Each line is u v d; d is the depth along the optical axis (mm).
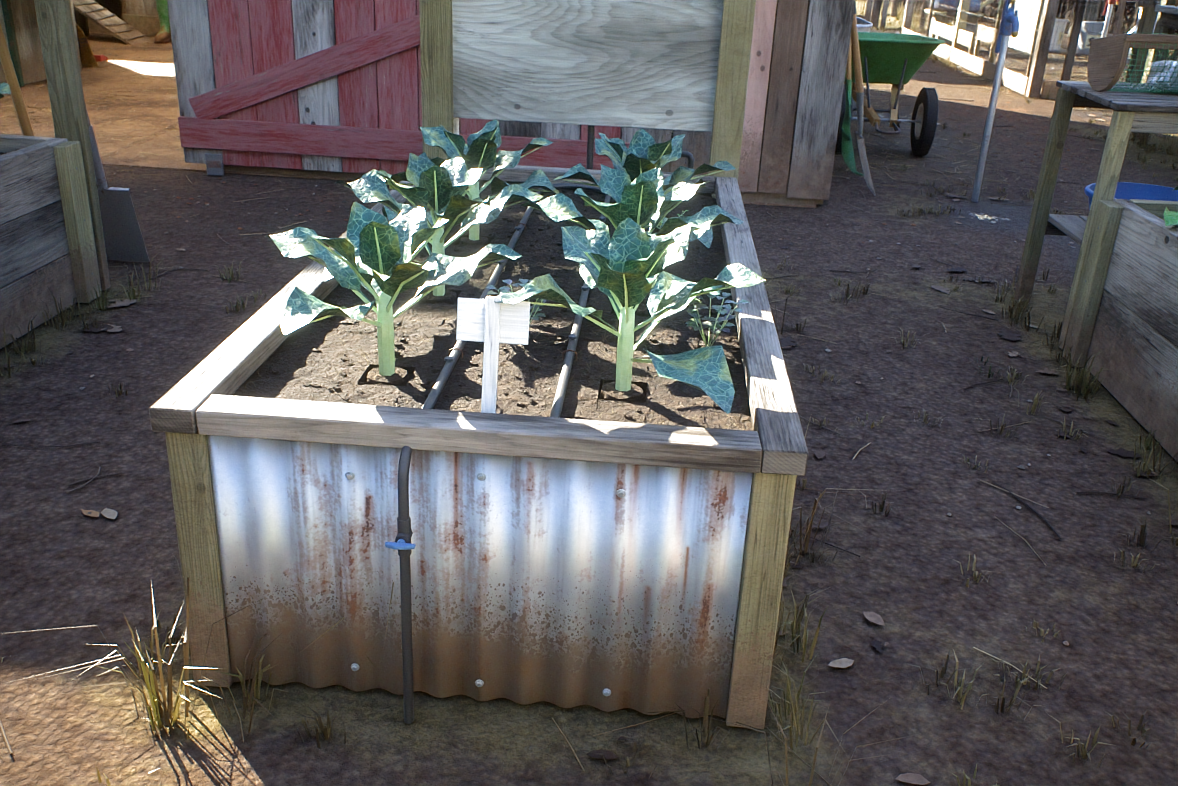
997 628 2019
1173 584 2189
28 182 3130
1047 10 8952
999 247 4590
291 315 1594
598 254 1691
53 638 1875
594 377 1866
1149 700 1848
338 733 1683
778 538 1585
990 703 1820
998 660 1930
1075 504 2488
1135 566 2229
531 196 2268
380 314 1780
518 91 3240
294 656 1753
